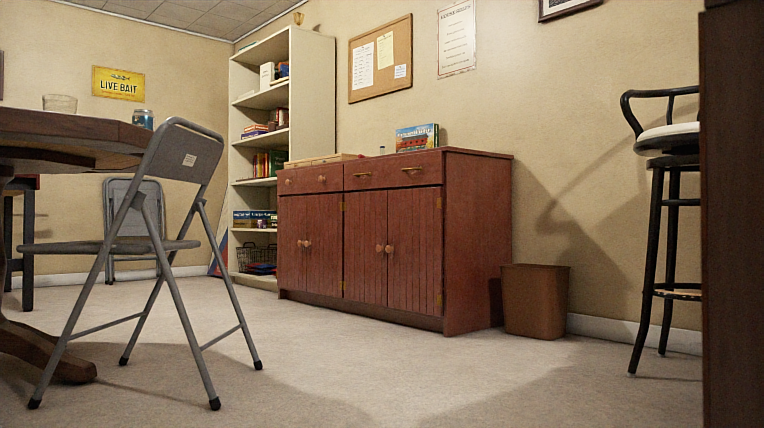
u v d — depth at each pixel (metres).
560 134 2.369
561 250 2.357
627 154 2.140
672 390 1.534
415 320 2.439
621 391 1.525
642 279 2.088
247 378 1.651
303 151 3.495
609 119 2.198
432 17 2.987
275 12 4.250
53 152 1.546
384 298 2.502
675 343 1.979
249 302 3.176
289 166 3.263
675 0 2.009
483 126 2.700
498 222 2.472
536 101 2.465
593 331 2.224
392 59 3.223
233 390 1.535
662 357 1.903
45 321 2.581
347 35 3.599
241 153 4.199
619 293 2.157
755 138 0.785
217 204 4.824
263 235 4.316
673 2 2.014
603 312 2.207
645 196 2.083
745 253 0.792
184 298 3.338
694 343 1.930
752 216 0.786
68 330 1.377
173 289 1.386
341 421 1.298
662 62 2.042
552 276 2.151
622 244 2.150
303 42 3.508
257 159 4.199
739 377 0.796
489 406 1.403
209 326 2.459
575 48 2.319
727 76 0.813
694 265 1.947
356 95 3.494
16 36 3.833
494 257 2.448
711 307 0.826
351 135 3.549
